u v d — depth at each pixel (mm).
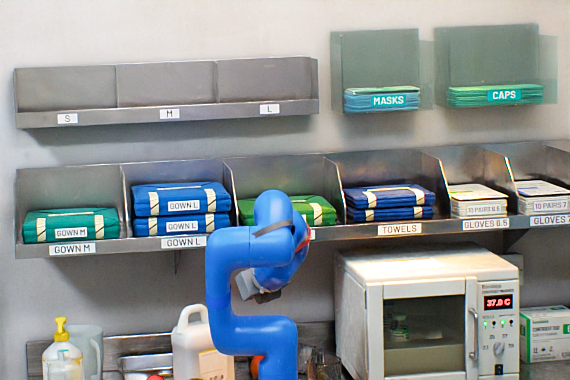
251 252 2292
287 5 3091
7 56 3020
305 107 3032
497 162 3095
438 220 2938
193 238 2868
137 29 3051
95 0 3029
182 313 2853
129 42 3053
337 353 3111
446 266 2855
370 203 2953
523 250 3254
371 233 2921
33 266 3094
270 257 2294
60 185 3065
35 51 3027
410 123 3171
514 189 2983
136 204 2866
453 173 3190
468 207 2958
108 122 2976
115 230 2864
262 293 2595
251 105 3015
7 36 3014
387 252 3031
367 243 3197
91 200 3080
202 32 3073
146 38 3057
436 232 2942
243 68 3086
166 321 3156
